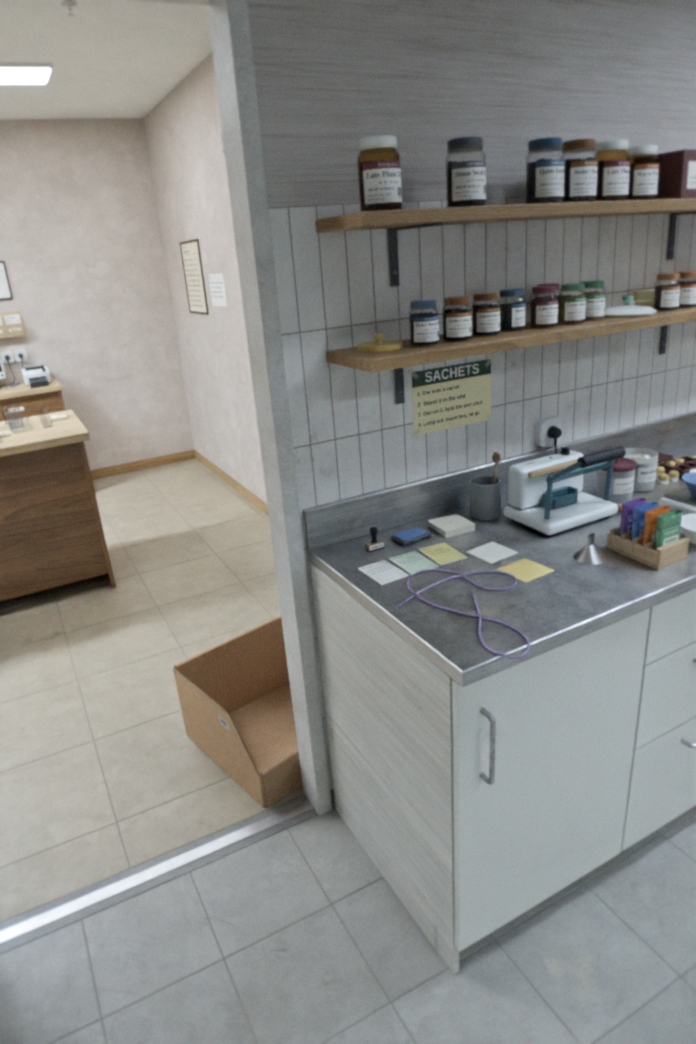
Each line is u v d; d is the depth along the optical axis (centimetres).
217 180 385.1
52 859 194.8
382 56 145.2
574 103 171.7
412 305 151.5
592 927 163.0
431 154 157.6
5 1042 146.6
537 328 170.4
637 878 174.6
